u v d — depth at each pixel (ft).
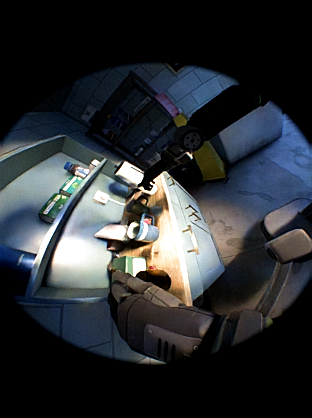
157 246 1.065
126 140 3.989
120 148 4.305
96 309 0.902
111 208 2.112
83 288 0.962
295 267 1.073
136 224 1.150
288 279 1.071
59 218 0.870
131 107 2.659
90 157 1.969
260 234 2.065
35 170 1.110
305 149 1.272
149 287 0.252
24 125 0.977
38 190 1.086
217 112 0.383
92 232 1.530
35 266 0.501
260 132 2.055
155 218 1.321
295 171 1.600
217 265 1.876
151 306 0.176
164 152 0.710
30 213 0.902
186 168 4.707
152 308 0.170
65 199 1.134
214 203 3.617
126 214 2.123
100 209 1.884
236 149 2.869
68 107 2.077
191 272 0.931
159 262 0.940
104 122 3.029
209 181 3.902
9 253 0.423
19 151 0.638
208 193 4.012
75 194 1.147
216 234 3.069
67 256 1.058
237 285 1.877
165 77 1.623
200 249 1.537
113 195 2.357
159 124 3.411
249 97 0.244
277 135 1.926
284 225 1.287
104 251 1.510
